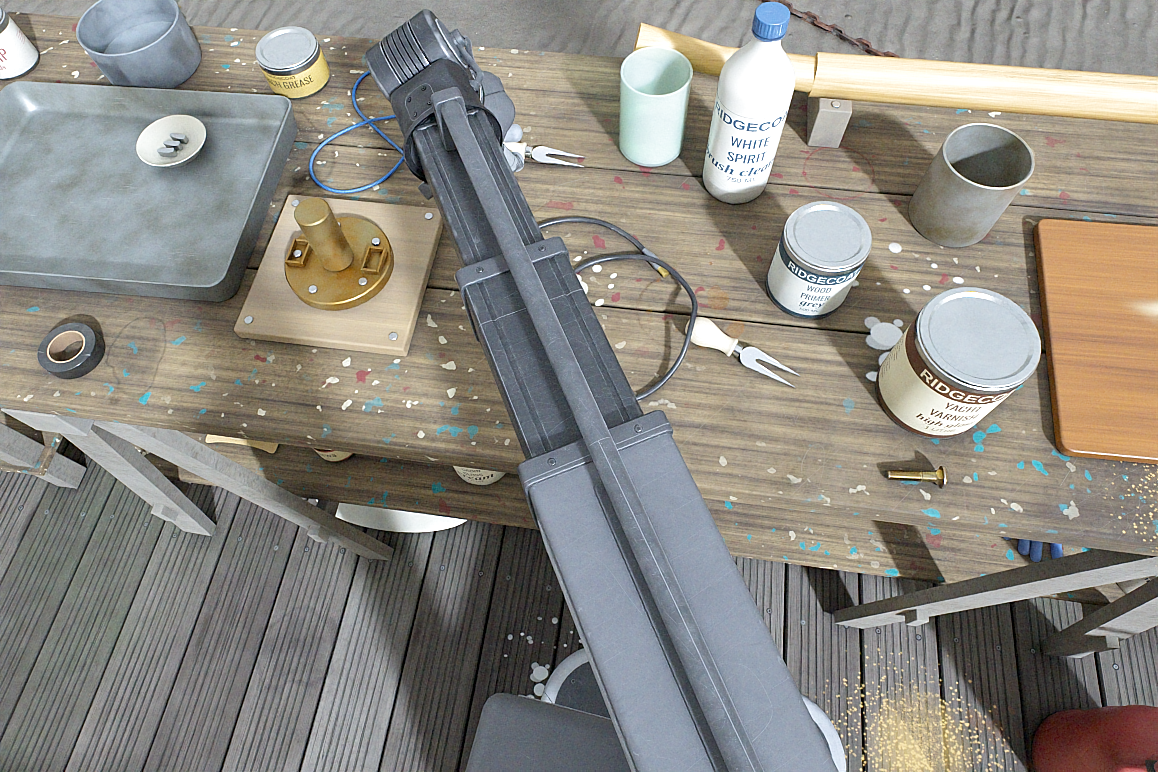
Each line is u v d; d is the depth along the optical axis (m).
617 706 0.367
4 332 0.846
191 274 0.870
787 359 0.800
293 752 1.365
